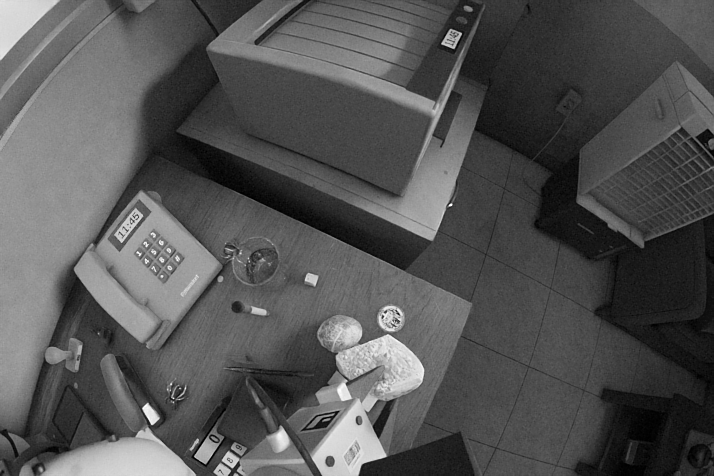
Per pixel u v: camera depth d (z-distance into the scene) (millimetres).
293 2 359
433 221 489
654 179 652
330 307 425
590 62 750
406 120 314
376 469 90
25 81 204
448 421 1024
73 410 349
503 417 1025
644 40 538
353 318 422
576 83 863
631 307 878
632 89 719
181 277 402
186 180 480
